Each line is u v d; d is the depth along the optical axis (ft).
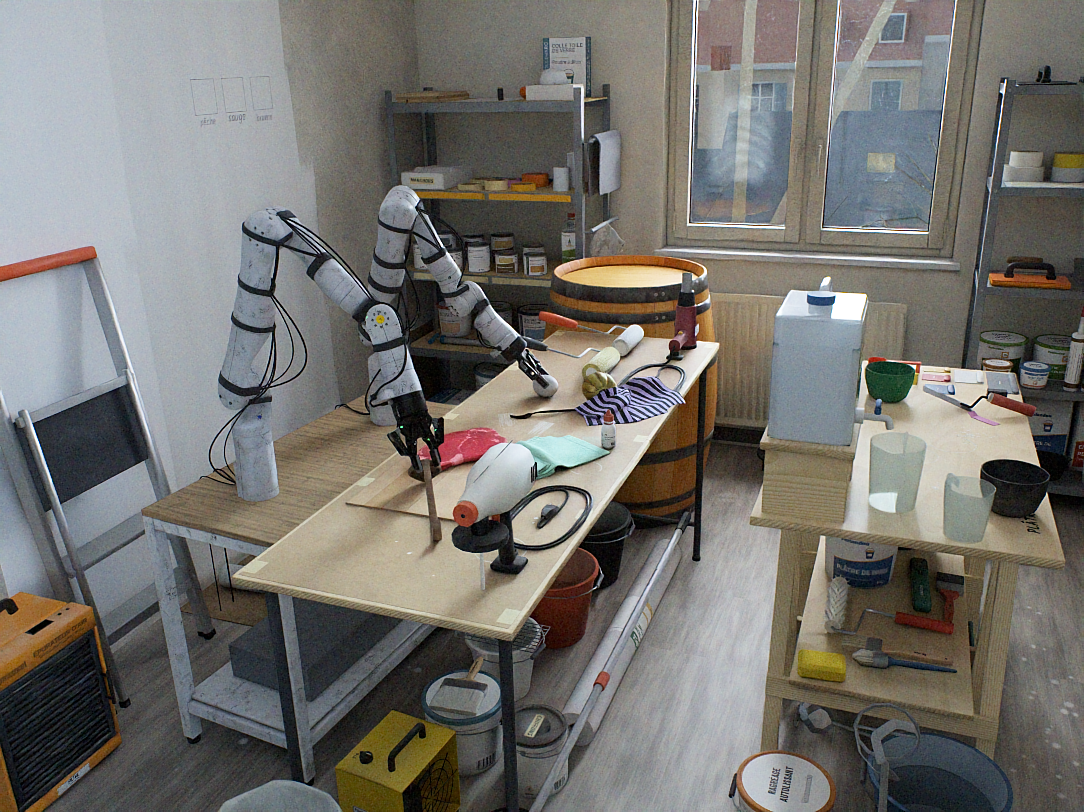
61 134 8.429
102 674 7.934
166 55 9.493
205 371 10.510
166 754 8.200
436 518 6.420
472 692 7.796
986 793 6.794
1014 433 7.893
